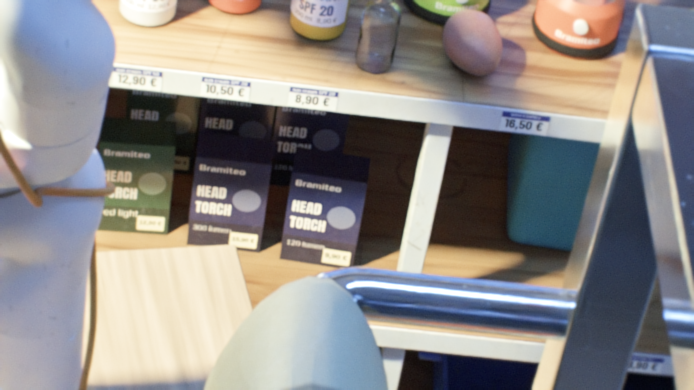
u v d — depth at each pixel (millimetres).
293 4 2028
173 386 1745
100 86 1331
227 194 2203
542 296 653
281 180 2349
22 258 1509
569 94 2027
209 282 1855
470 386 2588
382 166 2409
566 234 2305
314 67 2003
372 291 647
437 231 2329
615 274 631
